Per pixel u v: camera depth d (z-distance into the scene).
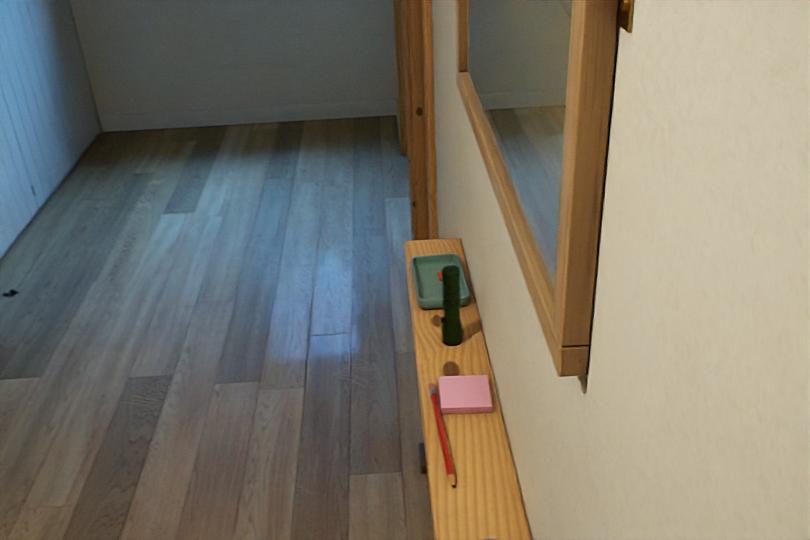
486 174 0.964
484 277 1.048
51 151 4.082
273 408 2.554
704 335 0.324
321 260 3.365
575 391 0.561
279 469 2.319
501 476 0.858
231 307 3.080
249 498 2.228
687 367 0.345
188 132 4.769
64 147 4.252
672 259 0.355
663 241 0.364
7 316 3.100
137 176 4.228
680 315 0.349
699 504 0.342
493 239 0.937
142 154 4.496
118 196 4.019
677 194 0.344
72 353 2.867
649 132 0.374
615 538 0.481
